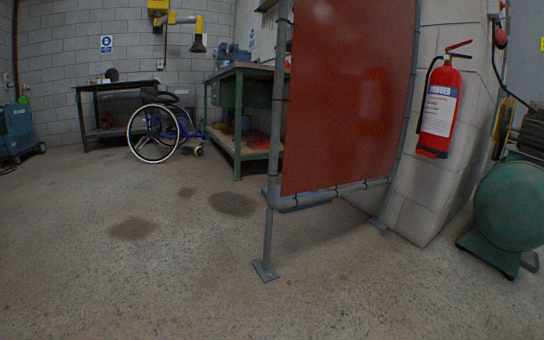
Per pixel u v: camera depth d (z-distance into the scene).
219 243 0.890
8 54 1.368
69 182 1.288
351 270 0.761
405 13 0.619
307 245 0.914
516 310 0.398
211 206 1.194
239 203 1.254
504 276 0.577
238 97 1.361
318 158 0.667
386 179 0.936
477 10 0.435
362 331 0.500
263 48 2.188
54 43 1.821
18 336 0.259
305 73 0.530
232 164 1.953
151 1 2.131
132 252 0.751
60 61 1.983
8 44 1.312
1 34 1.121
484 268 0.660
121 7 2.137
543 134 0.428
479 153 0.998
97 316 0.444
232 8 2.925
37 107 2.012
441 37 0.619
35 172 1.395
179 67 2.970
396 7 0.586
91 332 0.389
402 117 0.834
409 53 0.711
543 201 0.386
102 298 0.510
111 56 2.382
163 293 0.596
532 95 0.805
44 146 2.029
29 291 0.410
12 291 0.371
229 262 0.784
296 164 0.633
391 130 0.821
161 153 2.195
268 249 0.703
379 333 0.485
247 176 1.685
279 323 0.542
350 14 0.516
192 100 2.805
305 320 0.552
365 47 0.590
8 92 1.533
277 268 0.771
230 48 1.312
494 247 0.645
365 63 0.615
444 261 0.756
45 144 2.264
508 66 0.933
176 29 2.690
